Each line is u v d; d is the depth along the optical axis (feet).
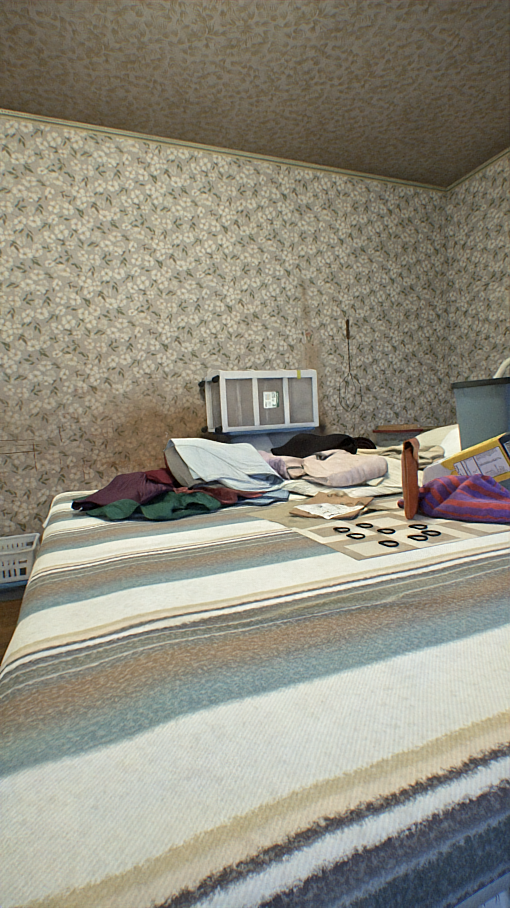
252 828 0.833
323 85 8.338
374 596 1.828
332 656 1.392
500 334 11.210
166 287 9.741
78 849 0.823
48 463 9.029
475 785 0.920
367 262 11.584
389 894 0.782
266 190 10.491
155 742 1.066
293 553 2.453
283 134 9.718
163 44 7.248
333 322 11.290
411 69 8.063
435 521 2.974
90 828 0.866
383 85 8.421
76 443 9.206
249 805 0.882
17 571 7.656
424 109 9.155
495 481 3.068
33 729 1.144
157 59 7.540
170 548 2.689
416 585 1.918
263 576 2.127
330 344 11.285
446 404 12.738
